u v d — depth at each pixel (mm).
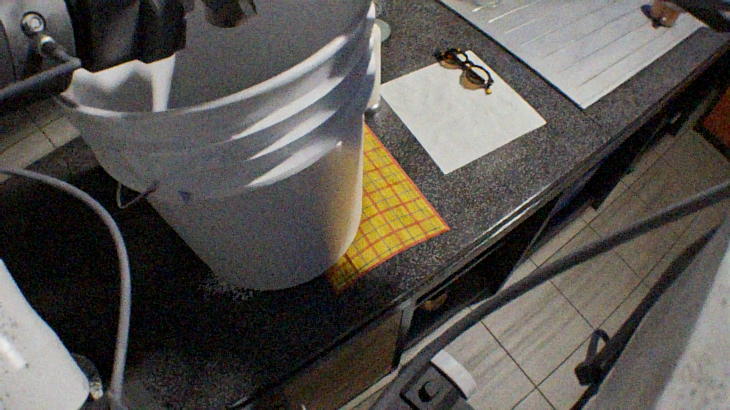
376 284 588
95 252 614
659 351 114
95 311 563
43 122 677
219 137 294
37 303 565
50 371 180
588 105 762
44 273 593
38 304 565
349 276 594
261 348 541
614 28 912
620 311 1392
